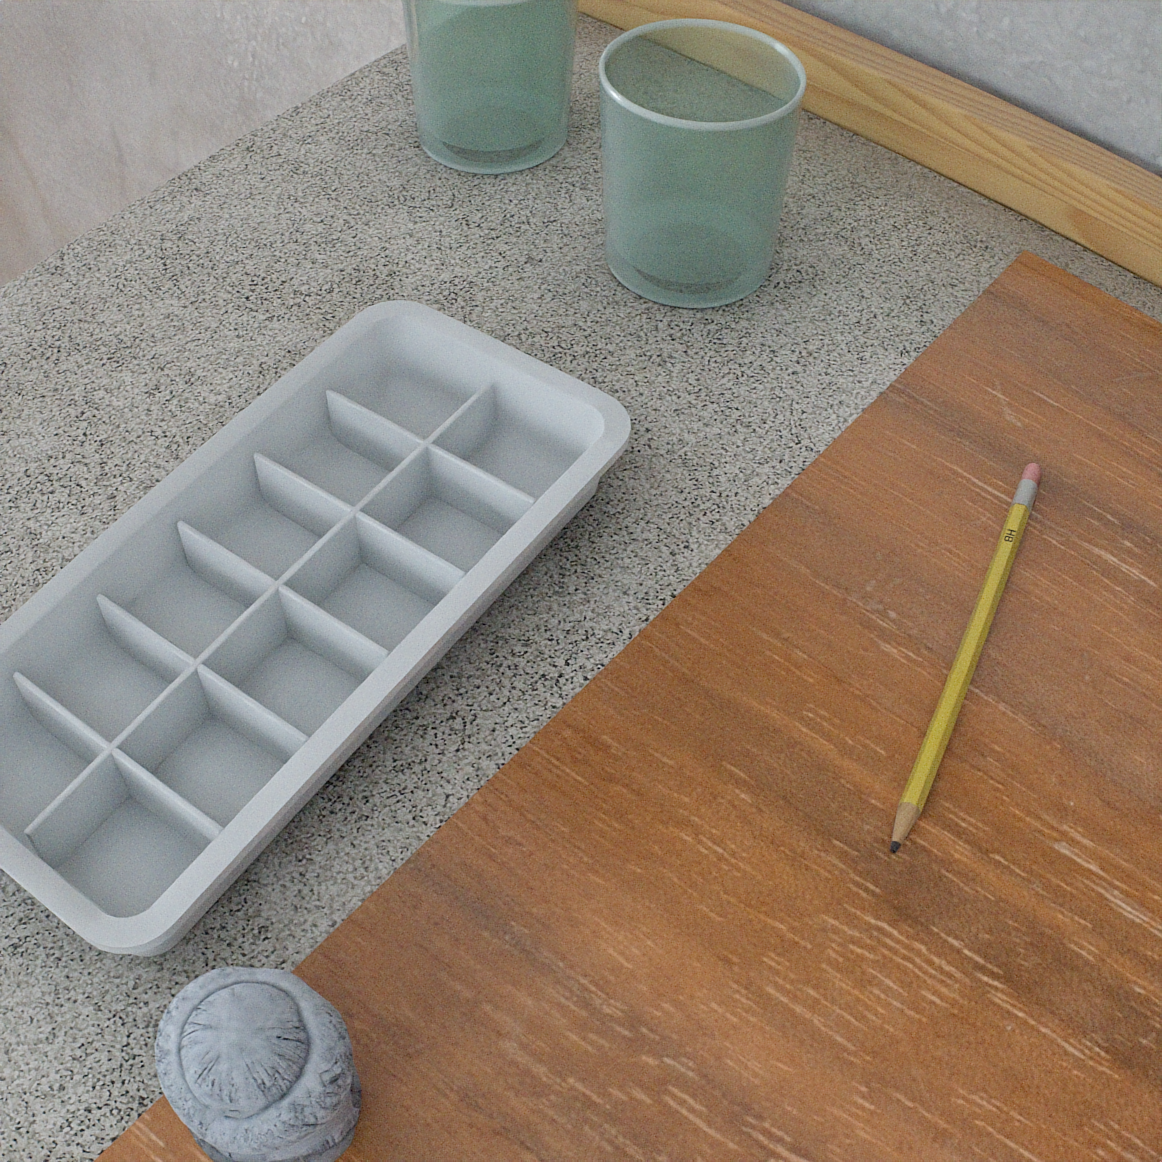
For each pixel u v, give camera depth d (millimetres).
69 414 548
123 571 469
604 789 449
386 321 534
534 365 517
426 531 509
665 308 590
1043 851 436
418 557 474
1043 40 619
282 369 564
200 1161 372
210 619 484
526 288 596
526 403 522
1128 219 604
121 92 1201
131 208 631
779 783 451
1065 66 621
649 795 448
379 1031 398
